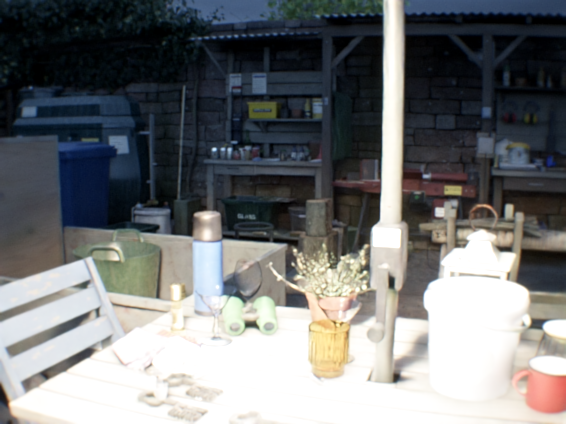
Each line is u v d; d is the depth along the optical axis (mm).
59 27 6993
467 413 986
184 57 6246
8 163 2514
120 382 1112
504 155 5375
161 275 2731
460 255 1294
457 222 2801
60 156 4945
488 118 4677
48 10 6556
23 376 1254
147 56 6566
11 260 2548
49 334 1871
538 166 5270
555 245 2659
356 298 4235
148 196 6382
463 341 1097
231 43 6278
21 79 7046
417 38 5654
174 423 959
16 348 1934
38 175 2709
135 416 978
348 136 5782
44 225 2760
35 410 975
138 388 1095
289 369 1195
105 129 6012
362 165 5529
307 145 6160
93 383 1102
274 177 6328
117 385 1098
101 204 5415
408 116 5782
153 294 2503
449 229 2713
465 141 5638
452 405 1019
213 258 1502
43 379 1849
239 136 6255
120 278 2356
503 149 5371
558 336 1043
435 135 5722
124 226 5403
